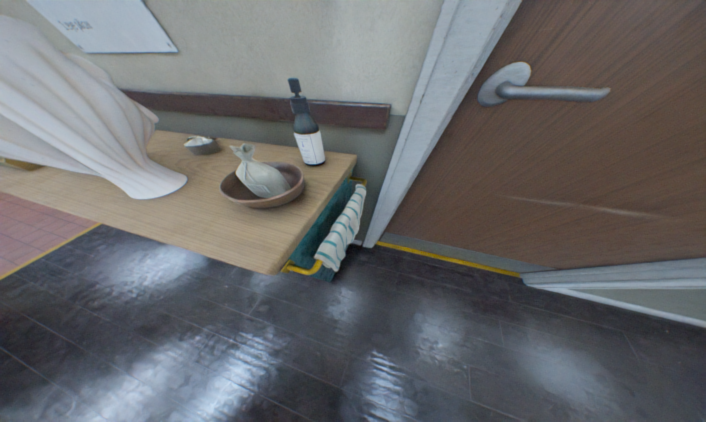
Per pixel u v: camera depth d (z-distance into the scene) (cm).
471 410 62.6
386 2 18.2
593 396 64.4
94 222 131.7
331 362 72.6
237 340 78.6
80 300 92.2
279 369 71.4
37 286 98.0
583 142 29.6
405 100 26.4
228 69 29.6
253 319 84.3
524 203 46.5
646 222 41.3
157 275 101.0
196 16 23.9
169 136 47.4
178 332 81.2
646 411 61.6
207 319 84.7
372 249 110.1
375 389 66.8
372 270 100.4
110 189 31.1
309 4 19.9
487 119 30.4
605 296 78.9
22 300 92.8
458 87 22.3
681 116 23.6
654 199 35.5
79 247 116.0
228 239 22.8
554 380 67.5
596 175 34.2
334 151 40.8
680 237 42.7
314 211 26.4
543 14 19.3
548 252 66.9
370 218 70.7
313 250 37.1
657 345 74.2
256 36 24.1
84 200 29.1
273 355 74.6
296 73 27.2
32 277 101.8
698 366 69.4
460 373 69.5
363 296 90.6
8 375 71.9
